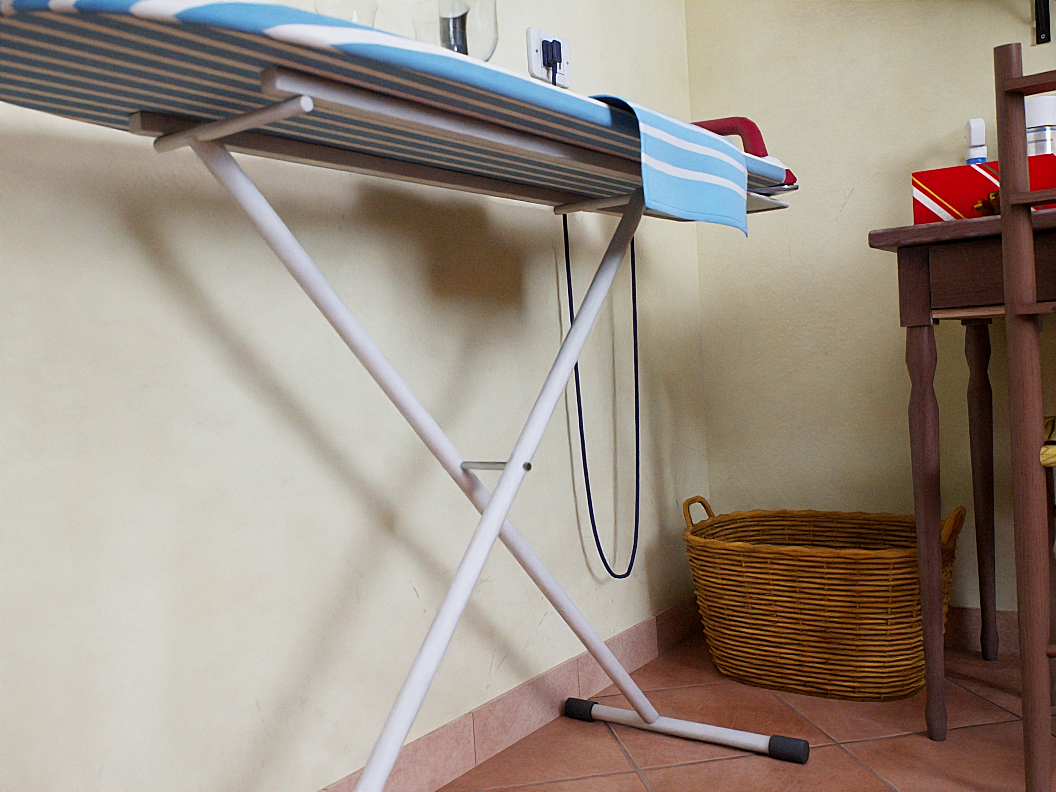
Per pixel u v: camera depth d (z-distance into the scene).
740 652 1.703
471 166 1.196
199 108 0.868
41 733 0.921
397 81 0.820
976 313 1.353
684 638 1.994
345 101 0.817
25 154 0.923
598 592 1.744
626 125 1.056
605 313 1.788
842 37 1.906
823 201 1.947
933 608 1.419
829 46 1.921
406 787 1.312
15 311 0.911
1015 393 1.196
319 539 1.210
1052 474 1.523
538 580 1.273
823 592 1.585
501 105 0.916
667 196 1.077
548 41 1.621
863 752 1.406
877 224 1.890
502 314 1.531
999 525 1.797
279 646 1.155
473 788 1.360
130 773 0.994
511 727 1.507
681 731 1.480
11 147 0.912
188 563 1.056
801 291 1.984
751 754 1.421
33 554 0.919
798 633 1.629
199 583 1.067
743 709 1.598
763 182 1.436
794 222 1.984
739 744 1.426
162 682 1.027
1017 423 1.199
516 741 1.517
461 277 1.450
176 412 1.049
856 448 1.940
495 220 1.522
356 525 1.262
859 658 1.585
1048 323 1.731
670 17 2.035
